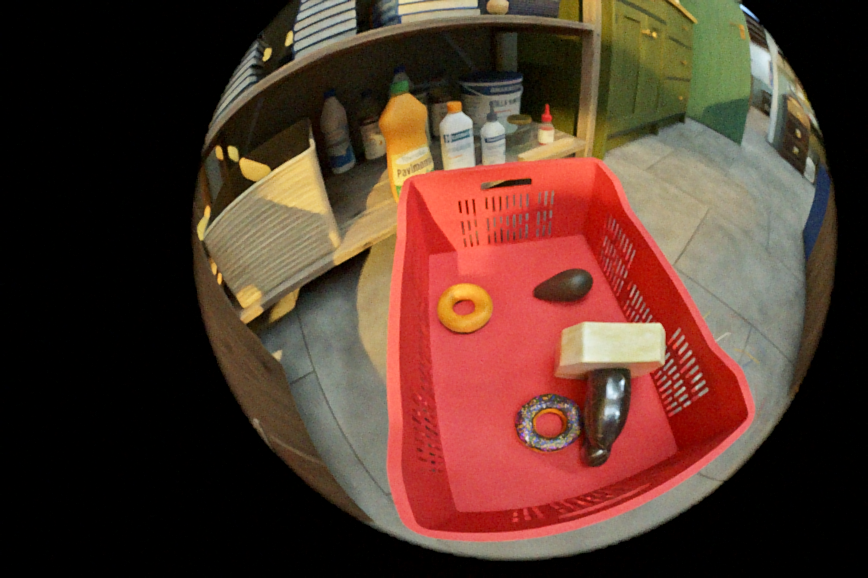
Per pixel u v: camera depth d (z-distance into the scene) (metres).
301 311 0.519
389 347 0.295
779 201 0.934
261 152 0.530
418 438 0.255
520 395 0.414
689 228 0.752
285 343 0.441
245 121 0.452
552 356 0.470
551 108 1.111
